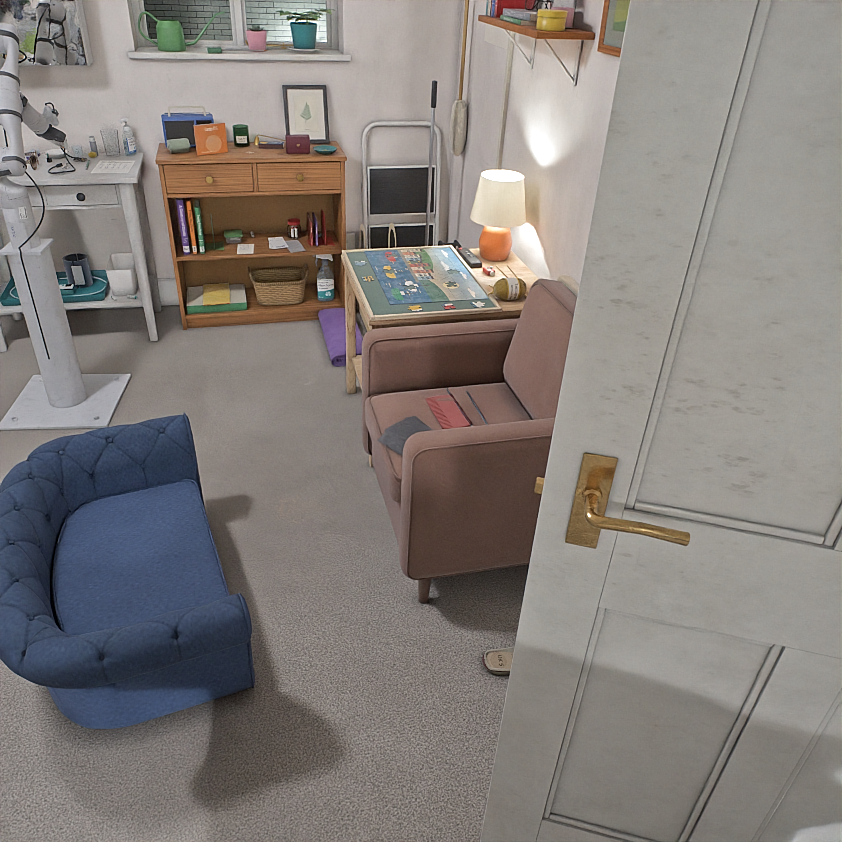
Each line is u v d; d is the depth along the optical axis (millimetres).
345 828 1547
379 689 1839
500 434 1770
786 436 823
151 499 2125
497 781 1310
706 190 695
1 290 3288
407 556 1908
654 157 691
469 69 3260
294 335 3468
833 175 672
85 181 2887
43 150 3187
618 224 733
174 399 2946
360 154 3522
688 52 639
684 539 848
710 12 619
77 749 1671
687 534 850
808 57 629
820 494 851
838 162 665
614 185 714
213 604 1584
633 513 919
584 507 927
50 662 1455
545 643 1086
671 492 902
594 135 2214
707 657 1035
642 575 969
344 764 1667
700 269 748
